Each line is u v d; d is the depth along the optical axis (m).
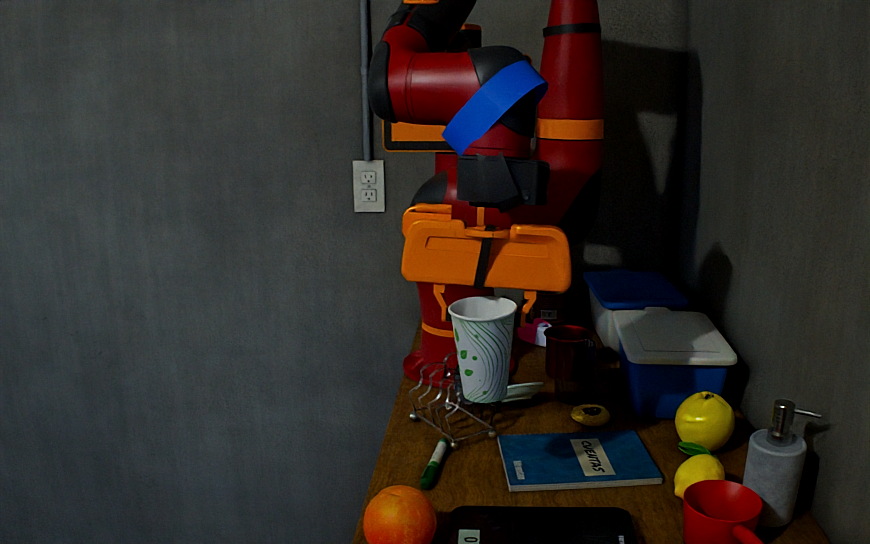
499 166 0.814
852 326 0.787
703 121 1.408
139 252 1.727
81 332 1.799
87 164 1.674
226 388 1.810
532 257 0.848
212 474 1.884
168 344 1.789
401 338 1.740
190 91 1.611
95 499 1.942
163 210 1.693
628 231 1.631
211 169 1.658
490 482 0.980
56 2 1.568
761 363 1.091
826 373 0.855
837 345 0.826
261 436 1.841
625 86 1.544
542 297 1.547
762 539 0.824
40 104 1.640
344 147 1.624
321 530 1.907
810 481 0.885
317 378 1.784
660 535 0.847
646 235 1.631
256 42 1.571
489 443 1.089
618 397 1.240
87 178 1.684
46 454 1.915
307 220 1.676
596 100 1.101
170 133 1.641
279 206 1.672
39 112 1.646
